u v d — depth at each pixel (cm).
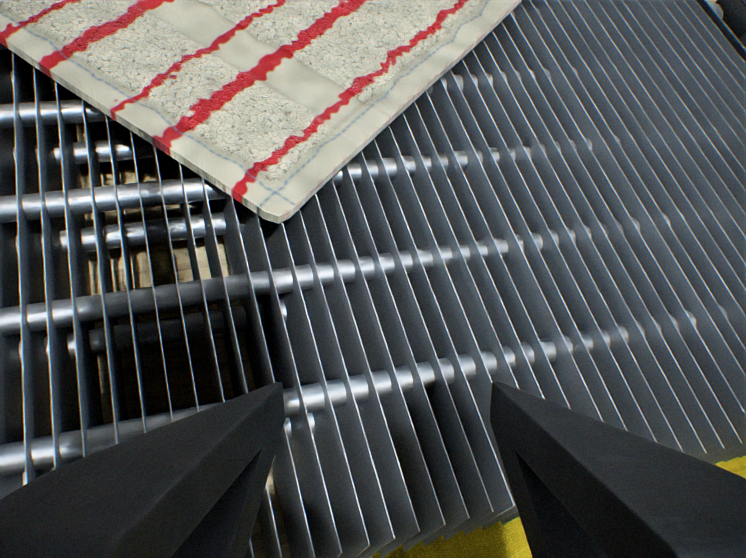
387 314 19.3
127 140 23.3
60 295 19.1
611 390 19.2
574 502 9.5
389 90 22.7
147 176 25.5
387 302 19.1
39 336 18.5
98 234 18.9
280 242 20.1
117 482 8.7
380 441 17.3
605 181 22.8
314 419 19.0
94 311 17.6
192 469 9.3
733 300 20.8
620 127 24.5
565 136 23.6
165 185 20.1
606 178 22.7
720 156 24.4
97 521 7.6
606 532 8.5
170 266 23.6
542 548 11.2
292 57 22.7
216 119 20.6
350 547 16.9
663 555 7.0
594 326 19.5
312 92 22.0
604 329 20.0
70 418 17.6
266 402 13.0
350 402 17.2
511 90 25.4
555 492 10.3
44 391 18.0
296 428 18.0
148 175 25.5
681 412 18.4
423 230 20.7
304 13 24.1
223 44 22.5
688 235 22.2
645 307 20.0
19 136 20.1
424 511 16.8
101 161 23.2
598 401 18.7
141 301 17.9
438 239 21.4
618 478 8.6
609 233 22.1
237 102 21.2
